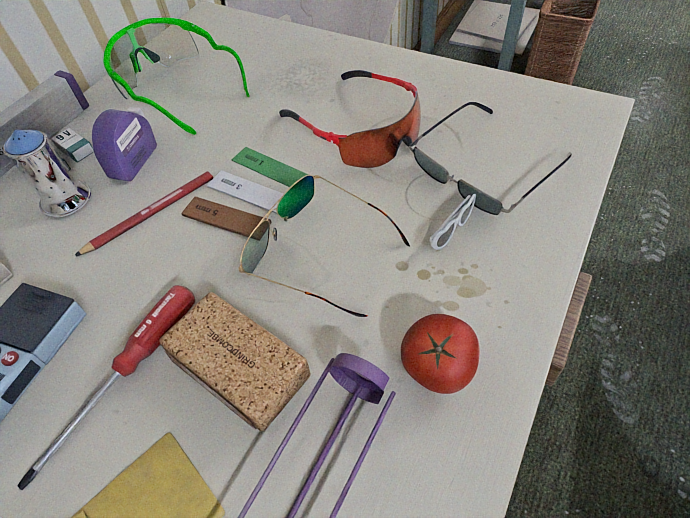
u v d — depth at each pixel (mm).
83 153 648
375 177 603
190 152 648
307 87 716
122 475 416
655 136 1764
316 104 692
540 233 539
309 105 692
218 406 447
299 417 400
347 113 677
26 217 596
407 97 690
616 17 2209
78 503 407
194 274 533
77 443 435
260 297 512
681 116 1816
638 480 1129
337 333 482
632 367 1280
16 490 416
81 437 438
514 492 1126
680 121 1801
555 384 1264
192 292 496
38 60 704
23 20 670
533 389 440
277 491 403
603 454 1163
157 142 663
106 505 403
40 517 403
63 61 735
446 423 427
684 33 2107
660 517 1086
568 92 675
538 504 1110
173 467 417
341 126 662
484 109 647
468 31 2177
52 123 675
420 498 394
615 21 2192
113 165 598
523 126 641
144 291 524
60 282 537
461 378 405
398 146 599
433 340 412
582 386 1258
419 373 412
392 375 454
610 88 1932
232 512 396
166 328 474
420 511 389
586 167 592
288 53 769
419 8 1911
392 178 600
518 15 1701
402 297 502
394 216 565
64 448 433
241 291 517
